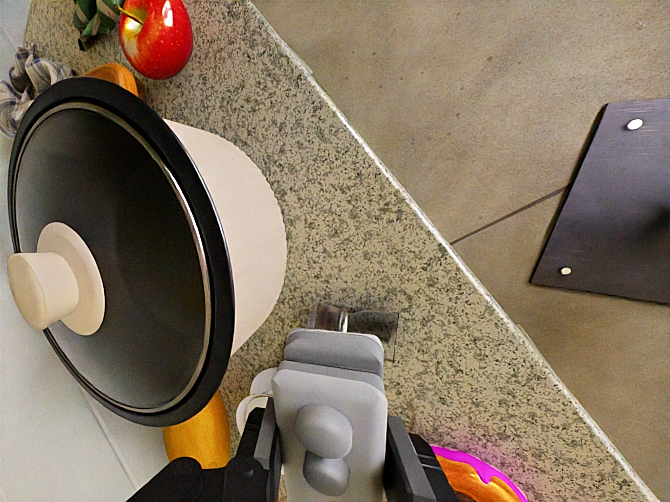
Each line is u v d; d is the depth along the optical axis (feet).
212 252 0.561
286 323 1.106
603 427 2.647
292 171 0.944
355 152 0.827
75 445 1.365
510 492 0.752
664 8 1.955
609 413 2.601
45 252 0.818
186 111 1.119
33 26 1.533
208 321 0.613
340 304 0.966
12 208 1.052
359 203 0.855
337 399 0.285
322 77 3.218
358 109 3.102
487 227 2.751
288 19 3.264
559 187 2.428
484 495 0.762
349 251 0.906
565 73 2.260
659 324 2.311
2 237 1.658
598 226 2.337
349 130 0.822
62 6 1.367
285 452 0.354
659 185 2.123
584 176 2.312
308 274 1.003
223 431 1.255
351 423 0.289
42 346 1.496
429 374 0.865
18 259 0.703
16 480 1.181
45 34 1.493
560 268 2.515
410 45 2.734
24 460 1.227
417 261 0.808
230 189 0.701
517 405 0.762
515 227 2.642
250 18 0.897
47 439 1.312
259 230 0.770
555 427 0.729
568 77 2.257
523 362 0.733
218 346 0.618
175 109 1.146
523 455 0.783
